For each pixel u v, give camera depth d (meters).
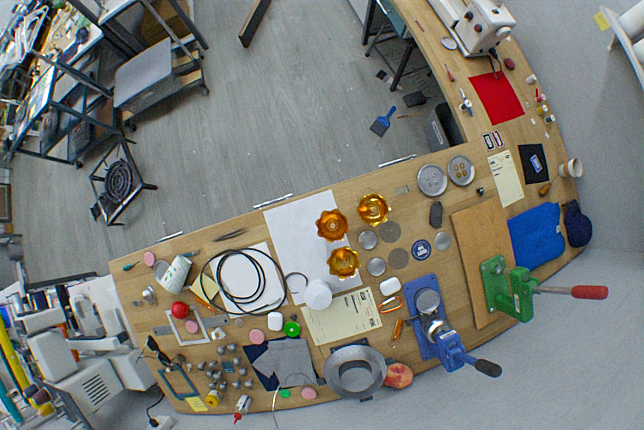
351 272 0.653
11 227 1.579
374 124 1.662
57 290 0.885
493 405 0.432
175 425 0.614
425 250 0.734
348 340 0.716
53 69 0.822
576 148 0.853
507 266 0.712
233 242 0.736
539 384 0.403
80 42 0.906
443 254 0.734
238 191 1.650
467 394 0.526
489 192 0.746
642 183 0.477
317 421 0.620
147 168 1.663
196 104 1.694
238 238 0.737
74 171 1.665
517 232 0.856
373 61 1.713
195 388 0.695
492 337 0.713
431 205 0.735
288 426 0.614
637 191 0.513
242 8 1.757
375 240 0.734
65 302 0.905
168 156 1.668
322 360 0.712
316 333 0.718
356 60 1.713
